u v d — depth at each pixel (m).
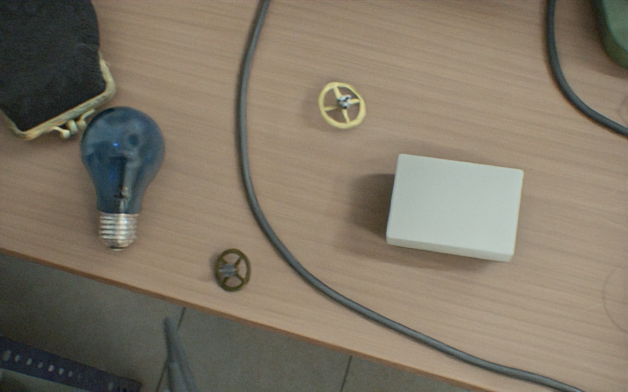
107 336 1.709
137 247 0.701
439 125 0.706
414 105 0.711
